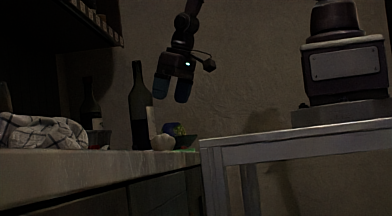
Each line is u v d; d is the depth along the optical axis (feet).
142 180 2.517
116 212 1.965
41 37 7.765
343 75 4.627
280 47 9.393
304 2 9.411
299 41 9.378
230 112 9.382
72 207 1.498
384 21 9.306
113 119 9.504
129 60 9.546
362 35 4.843
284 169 9.269
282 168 9.272
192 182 4.553
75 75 9.591
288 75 9.356
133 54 9.548
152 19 9.562
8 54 7.121
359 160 9.199
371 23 9.318
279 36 9.405
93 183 1.650
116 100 9.520
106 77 9.554
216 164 4.195
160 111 9.460
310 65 4.676
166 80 5.398
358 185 9.176
